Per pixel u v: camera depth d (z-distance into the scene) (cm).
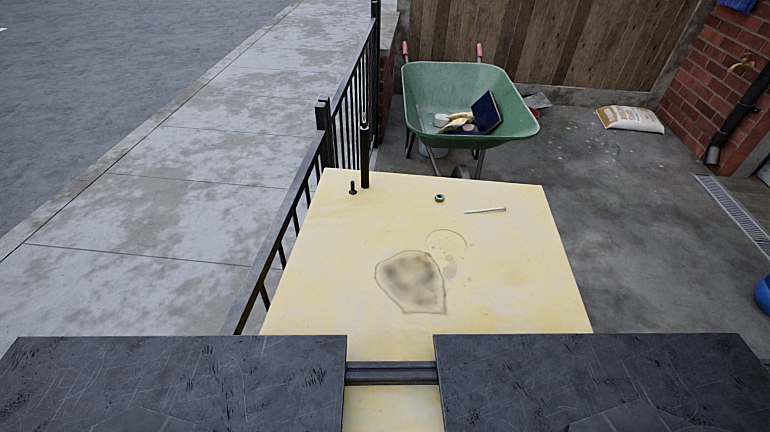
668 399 38.5
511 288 51.9
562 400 38.1
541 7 262.2
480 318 48.1
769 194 223.3
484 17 270.4
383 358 43.7
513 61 289.1
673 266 177.8
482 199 66.5
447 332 46.5
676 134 274.5
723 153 231.6
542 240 59.2
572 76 292.1
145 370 39.2
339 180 69.6
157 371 39.2
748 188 227.3
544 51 282.0
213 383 38.4
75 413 35.9
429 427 38.3
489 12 268.2
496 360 41.2
